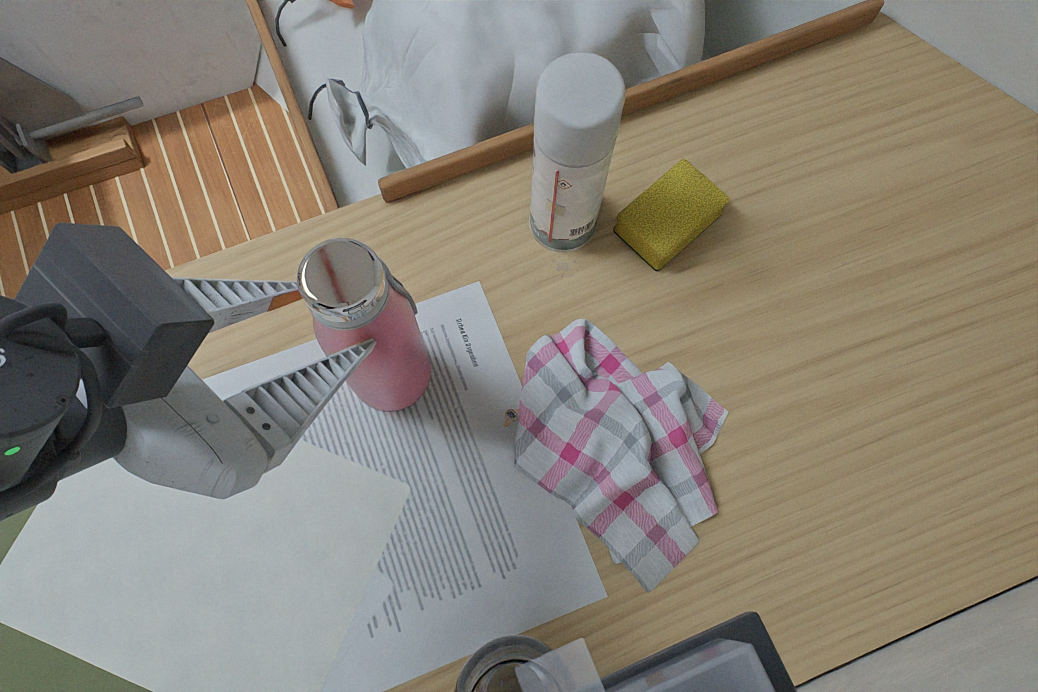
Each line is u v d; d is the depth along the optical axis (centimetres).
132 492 64.0
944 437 65.7
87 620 60.9
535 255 71.1
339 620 60.9
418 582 61.9
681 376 65.3
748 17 93.1
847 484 64.4
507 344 68.4
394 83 88.7
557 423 64.2
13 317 26.8
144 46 153.6
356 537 62.9
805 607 61.4
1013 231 71.8
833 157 74.3
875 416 66.3
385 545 62.7
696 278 70.4
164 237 162.4
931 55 77.9
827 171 73.8
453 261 71.0
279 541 62.8
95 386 29.8
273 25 103.8
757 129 75.4
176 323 30.9
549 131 54.4
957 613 62.0
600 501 61.8
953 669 49.4
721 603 61.5
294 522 63.3
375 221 72.3
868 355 68.0
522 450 64.5
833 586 61.9
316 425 66.0
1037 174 73.6
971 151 74.5
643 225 68.3
